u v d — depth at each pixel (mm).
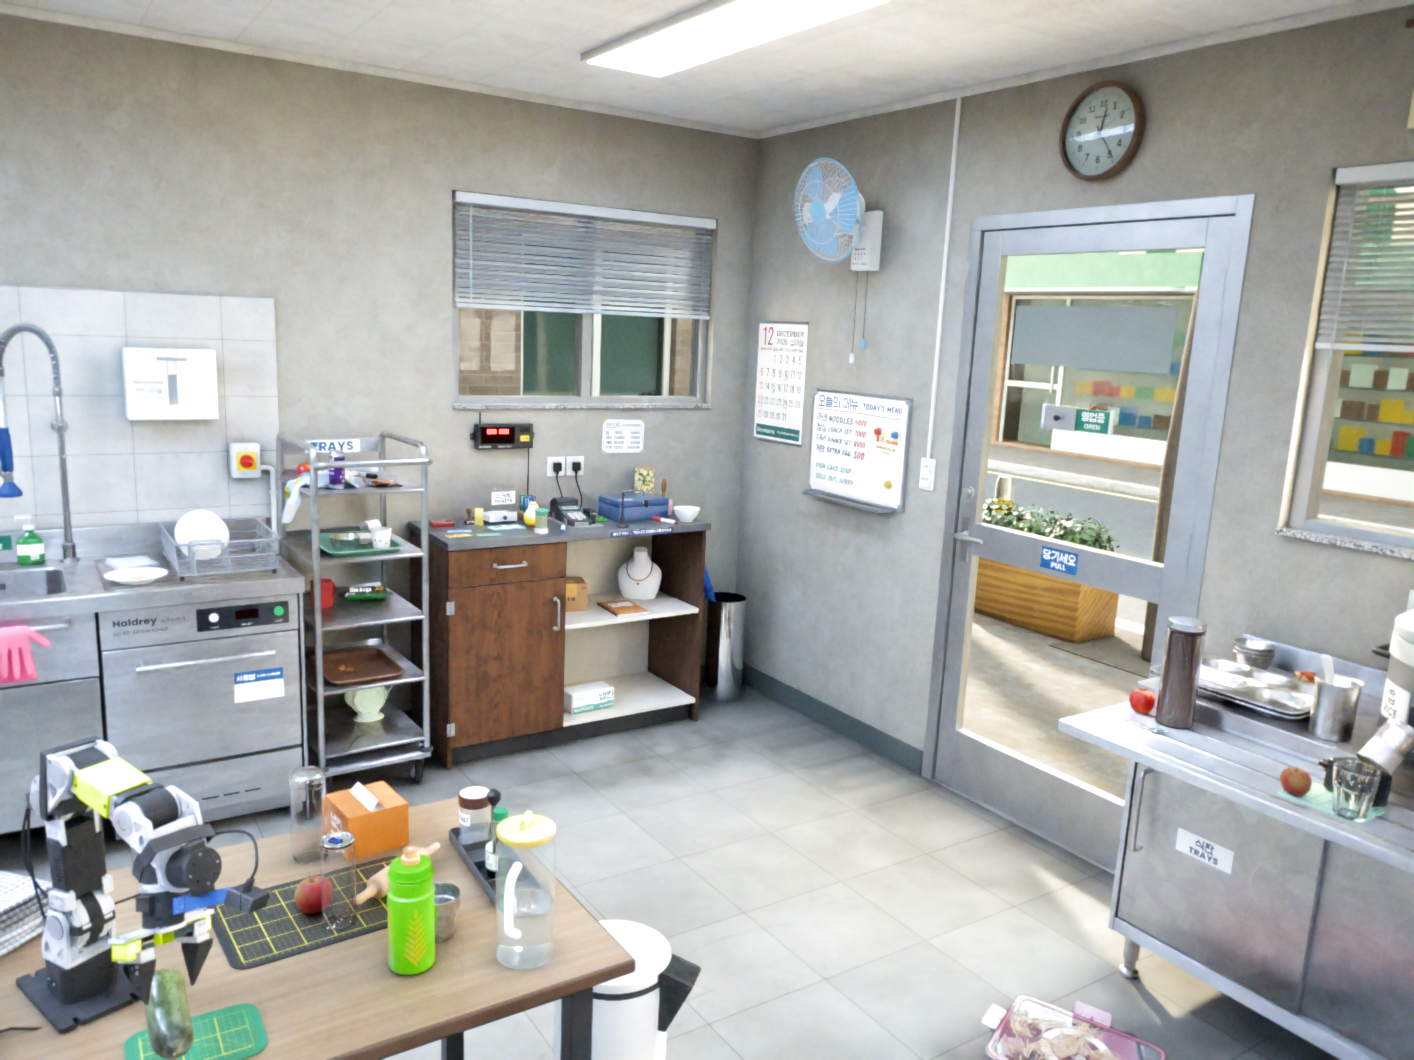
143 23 3606
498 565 4240
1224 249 3219
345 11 3354
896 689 4561
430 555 4295
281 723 3736
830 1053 2715
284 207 4012
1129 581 3577
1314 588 3056
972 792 4247
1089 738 2703
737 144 5043
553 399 4826
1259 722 2668
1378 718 2736
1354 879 2539
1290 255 3046
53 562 3741
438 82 4213
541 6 3207
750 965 3076
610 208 4738
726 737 4783
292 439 3846
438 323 4417
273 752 3745
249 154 3914
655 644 5214
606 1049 2286
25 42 3491
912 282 4311
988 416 4063
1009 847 3863
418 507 4517
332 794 2148
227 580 3621
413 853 1702
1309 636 3077
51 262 3642
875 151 4437
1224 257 3221
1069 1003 2965
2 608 3192
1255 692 2806
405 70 4128
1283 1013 2679
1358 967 2545
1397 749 2313
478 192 4406
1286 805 2310
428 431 4479
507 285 4561
